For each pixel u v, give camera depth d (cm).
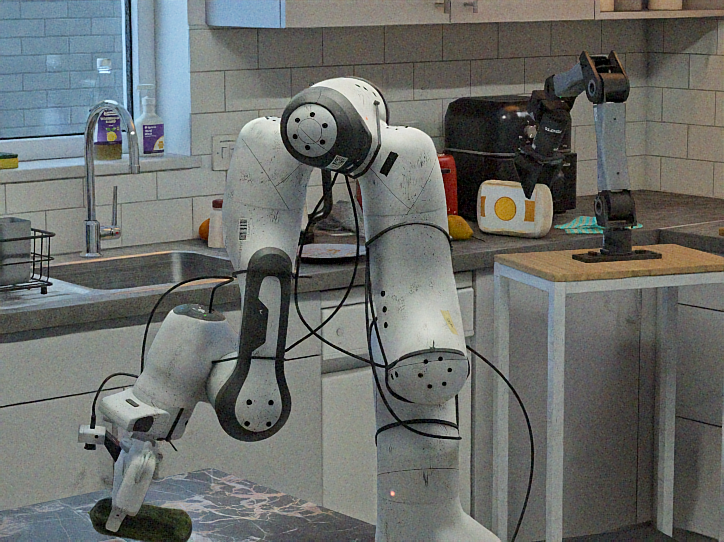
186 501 301.4
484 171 472.7
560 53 521.9
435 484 246.8
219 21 442.4
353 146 237.3
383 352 239.8
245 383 245.5
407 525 247.4
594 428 462.5
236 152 247.7
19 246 371.9
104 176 434.0
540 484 452.9
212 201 436.3
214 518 292.0
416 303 240.5
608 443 466.4
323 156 237.1
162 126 447.3
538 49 516.4
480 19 459.5
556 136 440.7
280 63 461.7
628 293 464.4
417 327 238.8
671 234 462.0
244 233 246.6
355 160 239.0
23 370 359.3
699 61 529.0
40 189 423.8
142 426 249.3
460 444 435.3
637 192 541.3
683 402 467.6
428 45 491.2
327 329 405.3
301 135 236.4
